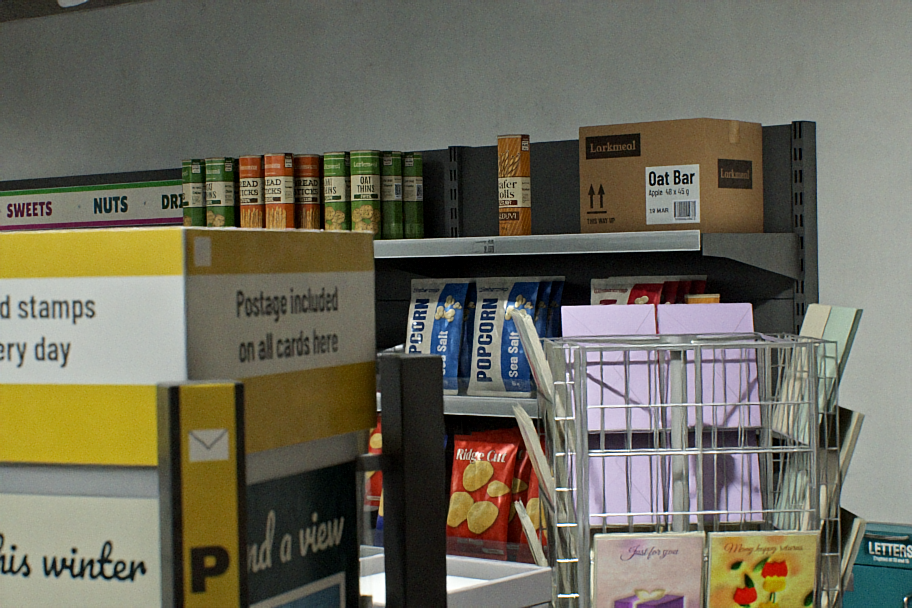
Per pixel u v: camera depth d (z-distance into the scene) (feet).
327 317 4.234
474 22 15.835
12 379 3.820
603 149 13.518
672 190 13.160
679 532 7.218
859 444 13.628
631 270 14.689
